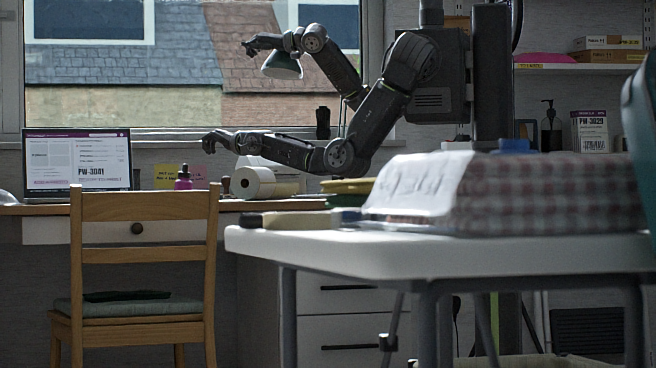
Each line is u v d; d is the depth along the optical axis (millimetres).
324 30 4270
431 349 1630
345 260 1624
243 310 4496
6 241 4365
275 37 4281
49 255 4491
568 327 4825
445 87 3739
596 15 4966
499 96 3745
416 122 3806
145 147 4541
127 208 3763
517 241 1596
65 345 4502
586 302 4950
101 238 3920
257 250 2051
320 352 4074
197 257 3862
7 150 4461
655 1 5022
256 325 4322
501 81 3746
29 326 4474
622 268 1627
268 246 1986
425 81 3747
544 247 1601
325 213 2041
